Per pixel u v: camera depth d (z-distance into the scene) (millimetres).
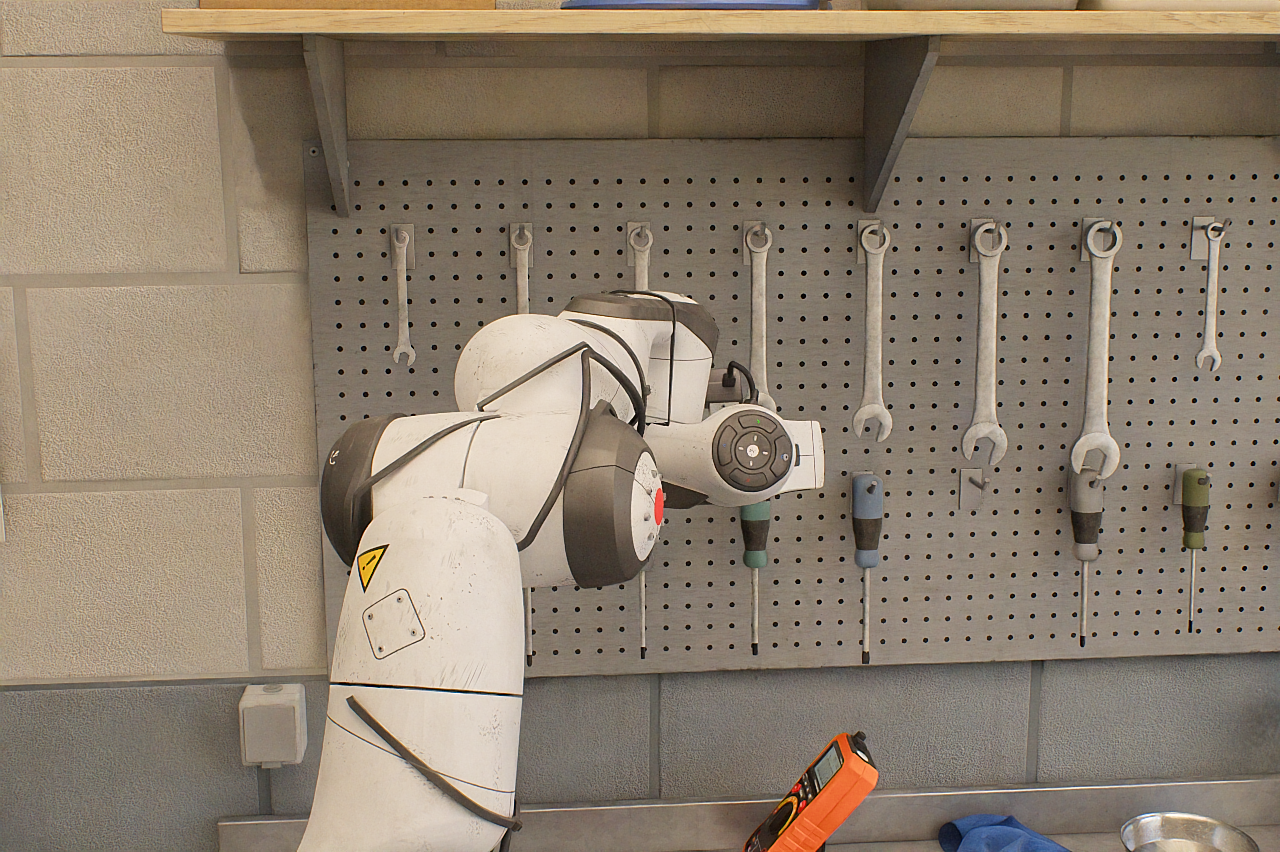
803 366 1761
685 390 1369
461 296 1711
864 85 1713
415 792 860
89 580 1761
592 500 956
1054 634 1856
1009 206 1744
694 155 1701
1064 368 1789
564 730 1848
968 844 1783
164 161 1674
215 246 1697
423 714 867
